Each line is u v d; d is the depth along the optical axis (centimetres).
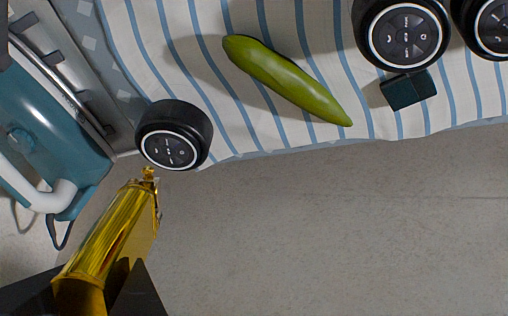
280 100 44.5
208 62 41.5
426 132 44.9
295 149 50.5
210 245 54.5
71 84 48.2
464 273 39.3
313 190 54.9
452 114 42.4
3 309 7.7
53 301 9.6
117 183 70.8
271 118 46.8
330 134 47.5
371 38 30.2
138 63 42.4
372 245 46.2
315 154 59.3
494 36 27.4
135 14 37.5
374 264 44.5
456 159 49.7
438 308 38.0
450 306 37.5
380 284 42.5
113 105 50.5
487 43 28.1
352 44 37.8
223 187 61.1
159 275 53.8
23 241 56.4
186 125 40.8
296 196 55.2
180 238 57.1
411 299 39.9
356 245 47.0
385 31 29.4
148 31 39.0
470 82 38.7
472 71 37.5
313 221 51.5
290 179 57.7
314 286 45.3
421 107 42.5
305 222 51.9
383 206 49.3
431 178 49.3
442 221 44.7
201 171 65.1
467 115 42.1
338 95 42.9
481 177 46.4
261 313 45.2
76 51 44.0
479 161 48.1
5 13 18.5
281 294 46.0
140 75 43.6
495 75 37.2
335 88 42.3
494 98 39.6
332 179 55.1
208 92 44.8
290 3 35.2
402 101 40.7
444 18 27.9
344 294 43.3
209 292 49.4
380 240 46.3
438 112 42.5
